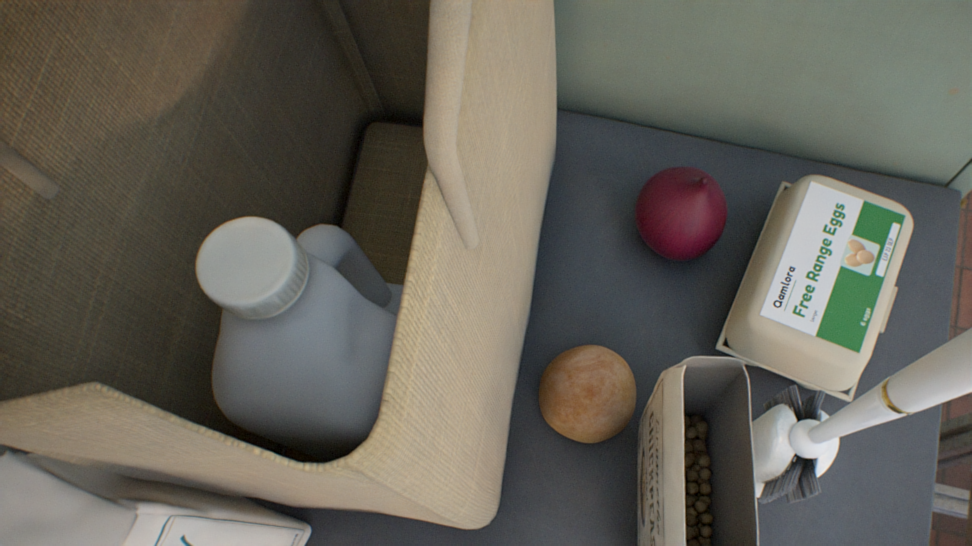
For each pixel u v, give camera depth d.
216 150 0.363
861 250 0.451
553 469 0.481
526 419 0.491
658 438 0.358
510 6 0.279
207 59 0.346
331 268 0.287
